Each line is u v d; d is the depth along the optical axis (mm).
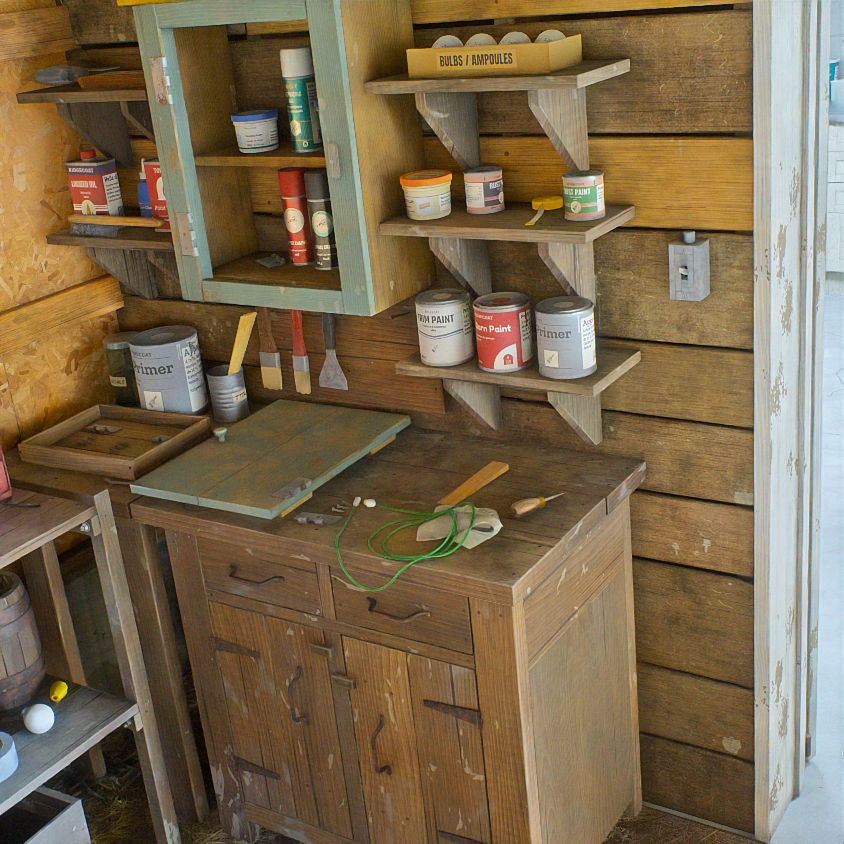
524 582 2064
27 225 2894
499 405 2588
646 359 2378
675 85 2157
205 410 2958
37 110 2879
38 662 2651
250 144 2548
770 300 2195
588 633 2395
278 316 2821
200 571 2533
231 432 2713
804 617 2602
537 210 2307
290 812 2659
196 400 2923
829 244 6001
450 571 2100
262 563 2421
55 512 2421
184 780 2834
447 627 2212
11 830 2724
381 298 2408
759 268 2185
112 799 2982
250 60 2636
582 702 2410
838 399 4898
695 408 2359
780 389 2306
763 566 2394
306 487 2389
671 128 2188
